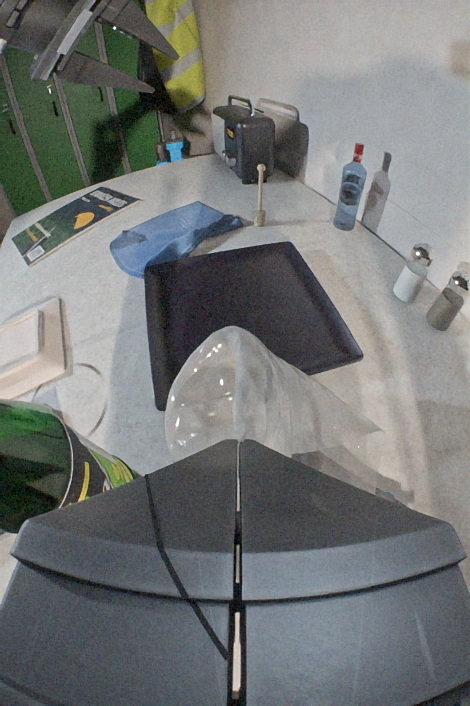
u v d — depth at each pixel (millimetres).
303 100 450
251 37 450
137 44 989
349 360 284
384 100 299
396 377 288
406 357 302
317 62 356
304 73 401
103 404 280
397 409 266
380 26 211
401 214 390
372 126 349
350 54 290
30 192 1459
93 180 1634
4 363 294
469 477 214
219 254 392
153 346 301
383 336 321
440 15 131
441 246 344
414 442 244
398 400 272
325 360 294
